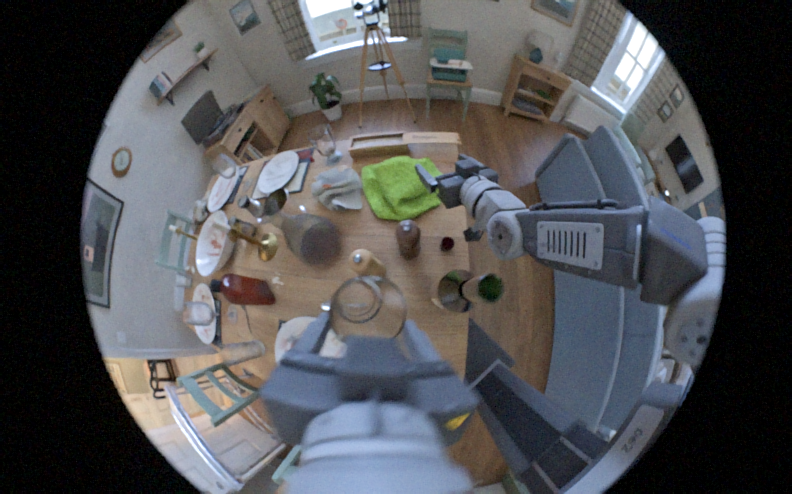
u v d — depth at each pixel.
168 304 0.578
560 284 0.960
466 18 0.733
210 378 0.376
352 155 0.568
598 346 0.492
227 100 0.947
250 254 0.510
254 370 0.389
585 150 0.724
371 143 0.561
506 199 0.225
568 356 0.705
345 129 1.676
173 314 0.609
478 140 1.518
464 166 0.281
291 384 0.061
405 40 1.048
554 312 1.035
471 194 0.263
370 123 1.671
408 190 0.465
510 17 0.575
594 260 0.096
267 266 0.493
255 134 1.325
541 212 0.153
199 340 0.828
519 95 1.442
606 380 0.333
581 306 0.718
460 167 0.287
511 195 0.237
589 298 0.663
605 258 0.085
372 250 0.485
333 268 0.478
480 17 0.684
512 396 0.476
